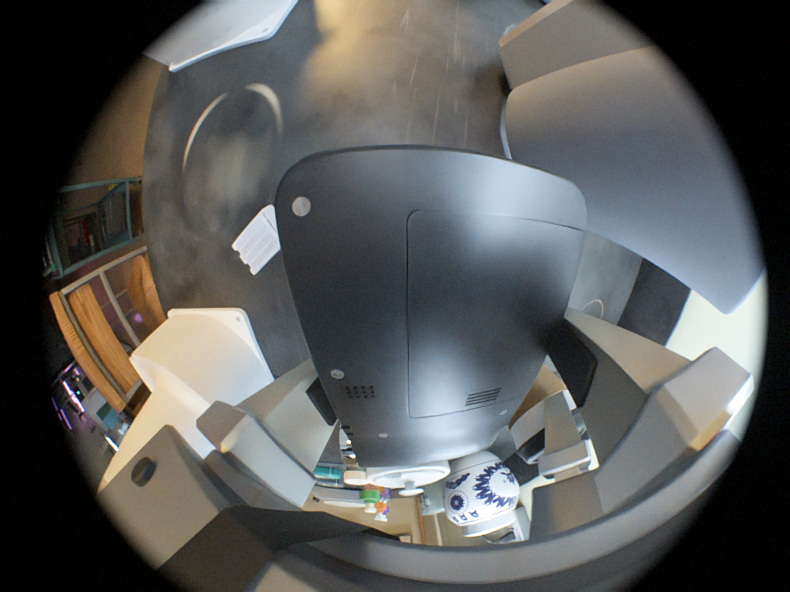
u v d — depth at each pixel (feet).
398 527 3.303
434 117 0.290
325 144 0.298
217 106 0.169
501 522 0.596
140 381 0.869
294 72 0.185
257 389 0.463
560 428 0.260
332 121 0.274
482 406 0.171
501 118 0.287
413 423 0.170
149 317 1.634
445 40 0.169
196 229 0.316
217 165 0.257
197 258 0.351
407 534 3.109
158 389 0.213
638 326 0.540
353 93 0.245
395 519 3.536
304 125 0.267
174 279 0.356
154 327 1.740
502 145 0.322
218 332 0.403
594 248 0.461
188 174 0.237
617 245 0.461
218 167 0.261
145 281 1.362
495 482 0.798
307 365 0.182
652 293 0.457
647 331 0.480
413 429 0.177
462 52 0.190
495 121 0.292
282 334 0.493
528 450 0.333
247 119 0.222
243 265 0.390
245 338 0.466
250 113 0.216
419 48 0.186
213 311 0.413
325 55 0.174
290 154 0.294
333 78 0.216
